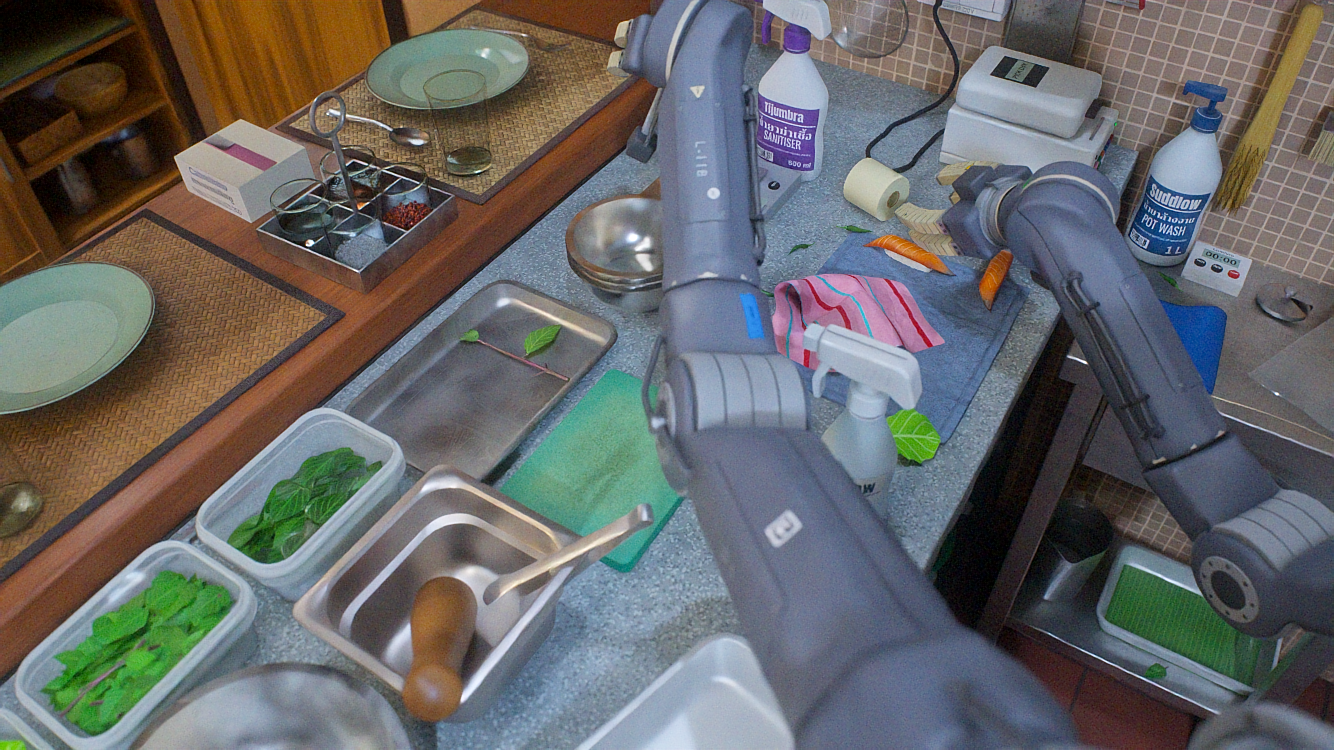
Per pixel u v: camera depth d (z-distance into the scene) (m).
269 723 0.709
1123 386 0.838
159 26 2.485
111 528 0.843
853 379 0.769
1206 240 1.350
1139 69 1.256
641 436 0.958
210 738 0.692
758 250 0.761
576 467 0.932
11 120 2.556
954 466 0.943
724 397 0.664
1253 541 0.755
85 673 0.744
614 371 1.021
